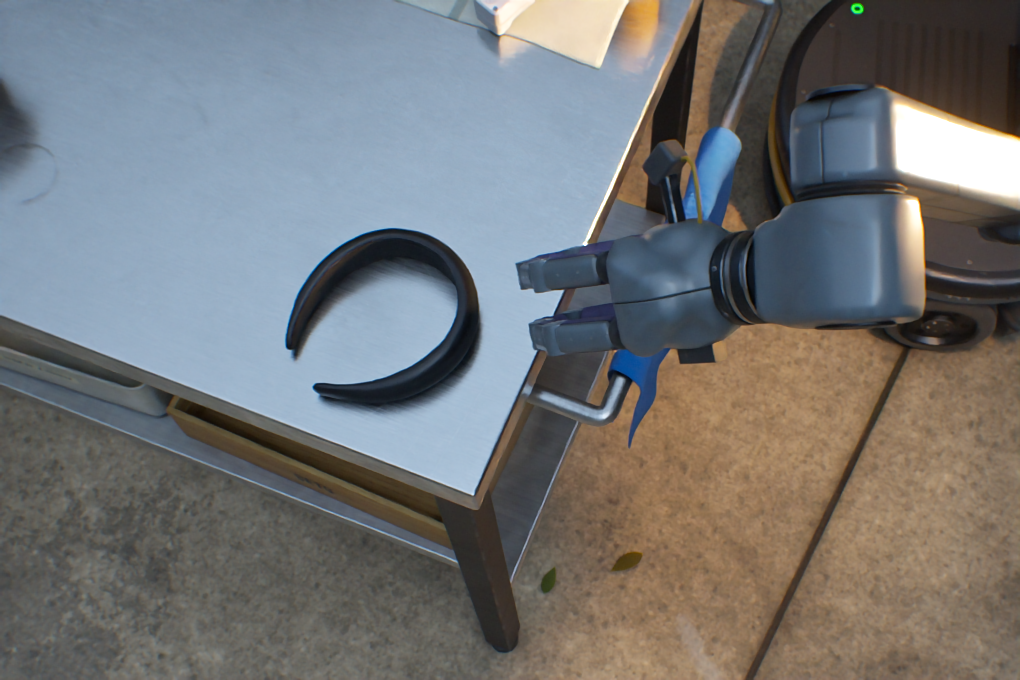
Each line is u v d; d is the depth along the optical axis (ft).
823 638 6.224
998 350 6.798
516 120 3.829
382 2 3.989
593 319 2.805
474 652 6.194
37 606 6.270
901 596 6.303
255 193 3.733
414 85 3.875
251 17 3.966
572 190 3.740
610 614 6.265
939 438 6.612
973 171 2.699
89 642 6.205
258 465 5.611
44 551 6.373
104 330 3.568
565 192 3.738
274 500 6.476
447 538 5.331
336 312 3.591
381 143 3.798
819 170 2.400
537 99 3.857
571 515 6.451
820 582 6.328
